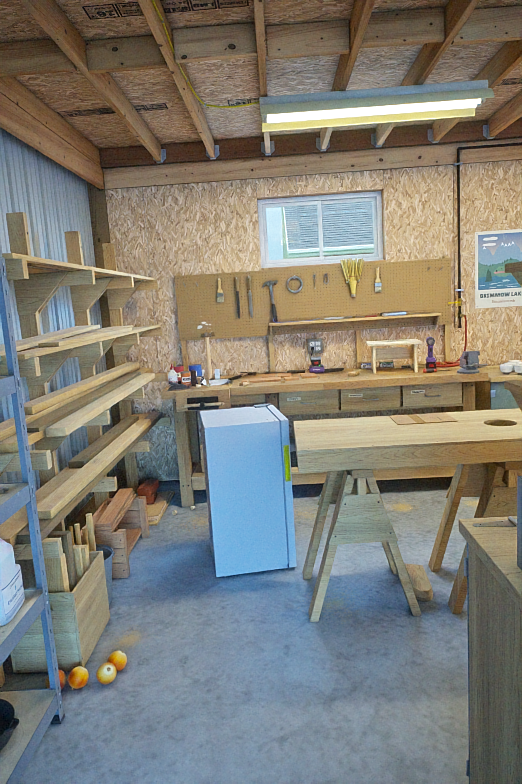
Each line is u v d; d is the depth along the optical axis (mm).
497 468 2549
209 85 3317
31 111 3215
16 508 1878
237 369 4754
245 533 3132
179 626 2713
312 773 1828
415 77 3136
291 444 4345
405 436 2623
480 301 4616
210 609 2846
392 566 3073
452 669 2283
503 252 4551
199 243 4601
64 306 3926
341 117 3234
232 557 3140
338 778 1803
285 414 4179
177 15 2492
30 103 3208
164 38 2412
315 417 4802
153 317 4704
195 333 4672
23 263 2079
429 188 4490
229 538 3122
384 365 4582
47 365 2923
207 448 3030
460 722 2002
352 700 2145
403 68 3249
